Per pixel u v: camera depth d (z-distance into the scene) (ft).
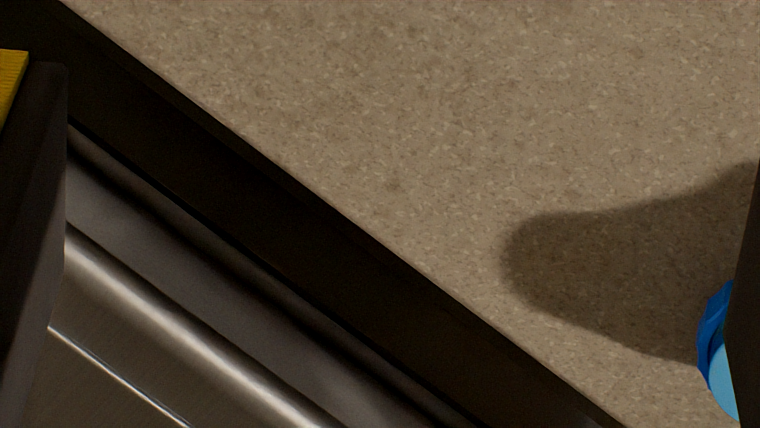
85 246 1.498
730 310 0.330
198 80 1.086
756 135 1.016
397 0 1.025
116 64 1.626
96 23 1.082
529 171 1.066
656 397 1.135
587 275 1.097
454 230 1.102
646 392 1.135
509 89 1.039
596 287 1.100
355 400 1.570
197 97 1.094
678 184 1.046
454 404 1.634
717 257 1.067
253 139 1.100
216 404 1.534
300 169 1.104
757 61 0.991
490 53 1.029
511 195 1.078
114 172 1.597
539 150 1.056
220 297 1.548
